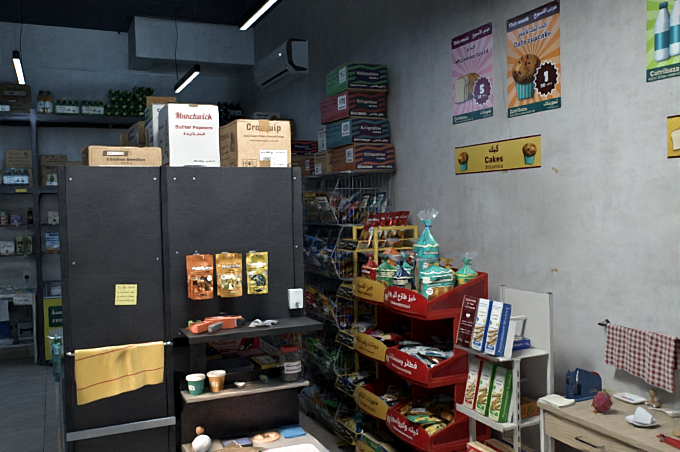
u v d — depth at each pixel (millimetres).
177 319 2485
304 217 5397
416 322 3838
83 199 2335
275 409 2653
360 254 4773
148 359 2341
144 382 2342
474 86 3921
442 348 3663
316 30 6199
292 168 2657
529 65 3466
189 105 3267
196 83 8573
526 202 3530
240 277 2491
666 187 2721
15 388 6406
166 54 7644
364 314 4805
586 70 3104
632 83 2862
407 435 3507
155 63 8346
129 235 2404
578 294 3201
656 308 2787
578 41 3144
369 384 4293
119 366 2303
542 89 3381
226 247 2559
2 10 7176
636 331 2800
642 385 2867
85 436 2334
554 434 2802
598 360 3097
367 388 4289
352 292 4239
